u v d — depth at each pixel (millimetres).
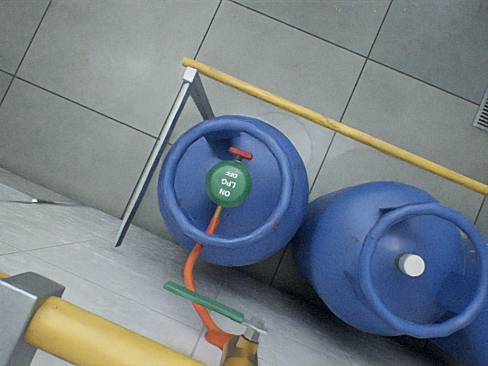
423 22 1517
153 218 1467
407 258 771
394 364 1043
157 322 611
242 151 761
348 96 1497
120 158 1483
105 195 1474
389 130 1487
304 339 895
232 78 963
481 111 1487
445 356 1428
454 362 1427
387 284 830
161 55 1511
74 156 1485
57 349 279
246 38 1515
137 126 1492
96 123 1493
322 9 1522
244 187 745
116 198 1473
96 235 1021
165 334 578
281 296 1319
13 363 281
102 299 606
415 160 946
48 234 834
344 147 1483
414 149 1482
